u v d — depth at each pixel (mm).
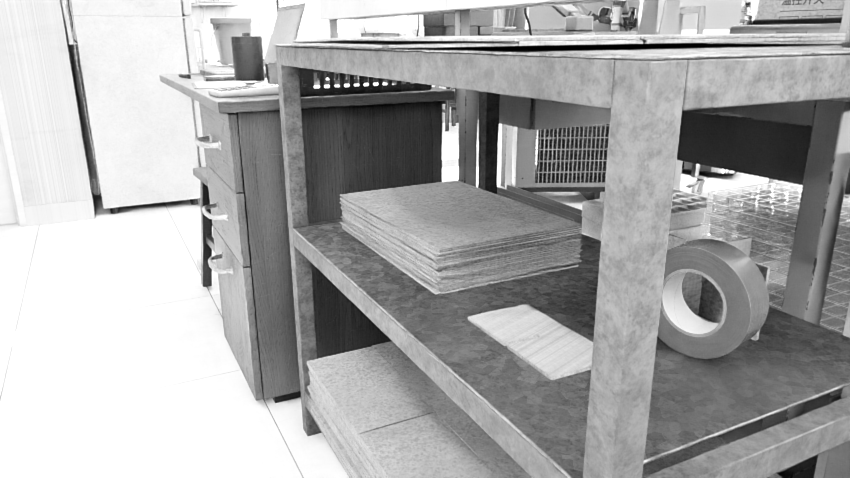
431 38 676
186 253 2777
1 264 2659
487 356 801
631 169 461
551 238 1064
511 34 1989
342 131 1502
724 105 474
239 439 1489
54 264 2654
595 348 525
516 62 566
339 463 1402
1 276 2525
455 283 997
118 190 3365
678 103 453
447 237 1031
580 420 666
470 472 983
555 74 521
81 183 3256
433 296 987
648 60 435
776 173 1289
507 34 2007
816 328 869
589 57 484
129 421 1562
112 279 2483
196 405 1628
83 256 2749
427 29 2191
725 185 3938
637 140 452
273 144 1438
